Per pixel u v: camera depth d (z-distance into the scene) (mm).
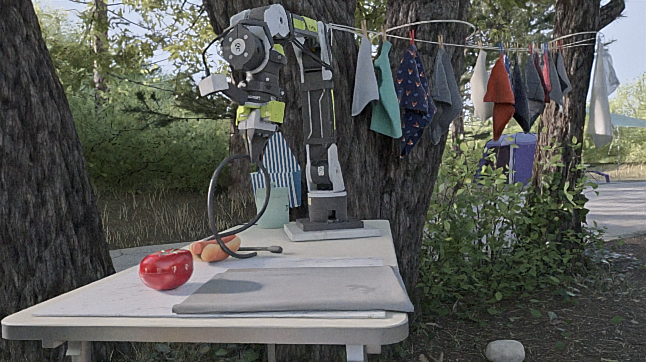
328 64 961
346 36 1750
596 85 3195
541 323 2249
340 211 1017
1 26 1636
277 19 747
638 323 2187
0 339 1651
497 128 2334
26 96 1662
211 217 711
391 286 519
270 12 724
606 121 3138
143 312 476
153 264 547
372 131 1861
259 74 744
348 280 564
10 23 1666
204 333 436
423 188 2172
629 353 1860
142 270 552
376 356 1671
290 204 1550
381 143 2179
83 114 6681
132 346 1845
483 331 2173
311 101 998
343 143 1663
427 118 1897
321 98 983
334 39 1670
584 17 3279
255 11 752
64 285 1655
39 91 1696
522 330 2164
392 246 843
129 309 489
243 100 747
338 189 1029
